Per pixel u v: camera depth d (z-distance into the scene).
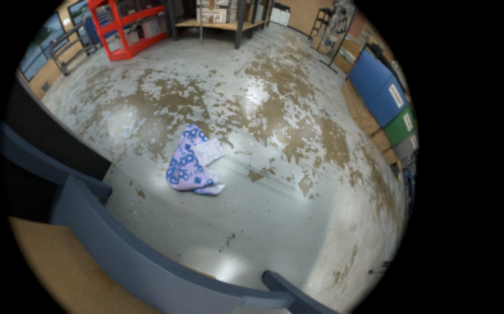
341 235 0.301
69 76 1.050
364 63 0.305
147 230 0.348
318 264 0.267
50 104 0.760
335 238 0.302
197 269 0.302
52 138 0.161
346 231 0.303
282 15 2.208
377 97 0.273
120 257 0.141
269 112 0.545
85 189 0.219
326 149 0.475
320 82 0.755
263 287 0.262
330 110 0.602
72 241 0.117
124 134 0.491
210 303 0.115
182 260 0.314
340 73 1.092
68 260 0.070
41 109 0.101
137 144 0.471
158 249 0.325
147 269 0.139
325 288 0.192
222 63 0.719
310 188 0.403
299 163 0.445
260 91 0.605
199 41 0.929
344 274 0.191
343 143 0.496
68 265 0.062
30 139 0.087
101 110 0.565
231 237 0.348
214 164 0.442
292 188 0.406
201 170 0.419
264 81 0.649
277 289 0.179
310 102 0.607
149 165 0.438
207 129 0.498
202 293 0.125
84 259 0.106
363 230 0.274
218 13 0.659
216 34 1.061
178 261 0.312
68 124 0.544
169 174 0.397
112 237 0.155
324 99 0.645
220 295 0.123
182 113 0.531
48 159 0.133
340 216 0.340
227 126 0.505
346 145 0.492
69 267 0.060
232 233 0.353
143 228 0.350
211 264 0.311
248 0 2.297
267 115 0.536
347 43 0.776
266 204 0.388
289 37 1.490
